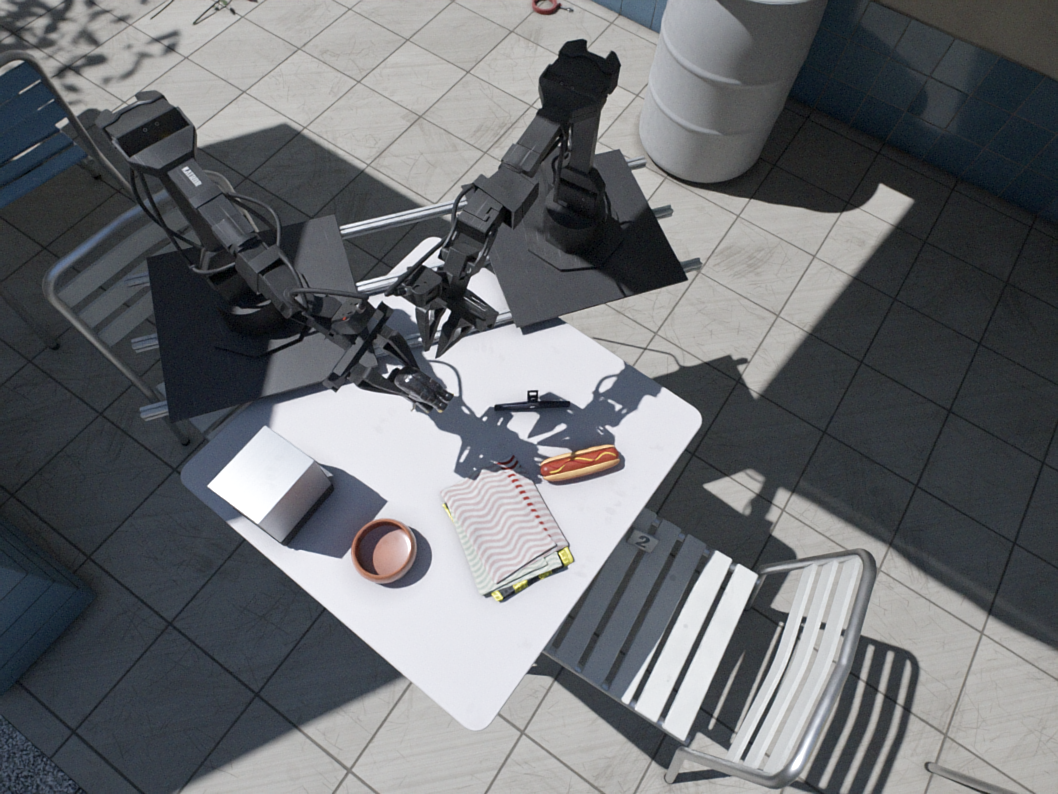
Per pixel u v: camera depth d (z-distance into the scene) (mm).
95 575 1838
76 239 2293
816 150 2651
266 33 2765
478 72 2735
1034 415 2201
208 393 1253
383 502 1210
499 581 1142
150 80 2620
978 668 1857
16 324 2145
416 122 2602
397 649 1107
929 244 2482
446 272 942
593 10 2933
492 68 2749
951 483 2084
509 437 1276
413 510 1207
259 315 1252
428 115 2621
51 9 2758
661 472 1262
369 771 1676
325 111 2603
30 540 1820
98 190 2385
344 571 1156
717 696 1791
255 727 1703
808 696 1106
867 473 2083
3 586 1479
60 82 2590
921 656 1862
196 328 1309
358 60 2728
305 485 1100
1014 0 2111
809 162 2622
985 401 2213
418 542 1183
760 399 2173
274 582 1854
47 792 1625
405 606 1137
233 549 1886
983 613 1921
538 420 1294
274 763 1672
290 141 2528
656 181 2540
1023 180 2495
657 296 2320
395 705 1743
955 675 1846
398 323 1368
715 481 2046
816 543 1981
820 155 2641
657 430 1298
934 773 1741
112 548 1870
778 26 1959
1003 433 2167
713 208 2499
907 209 2546
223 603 1824
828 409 2170
